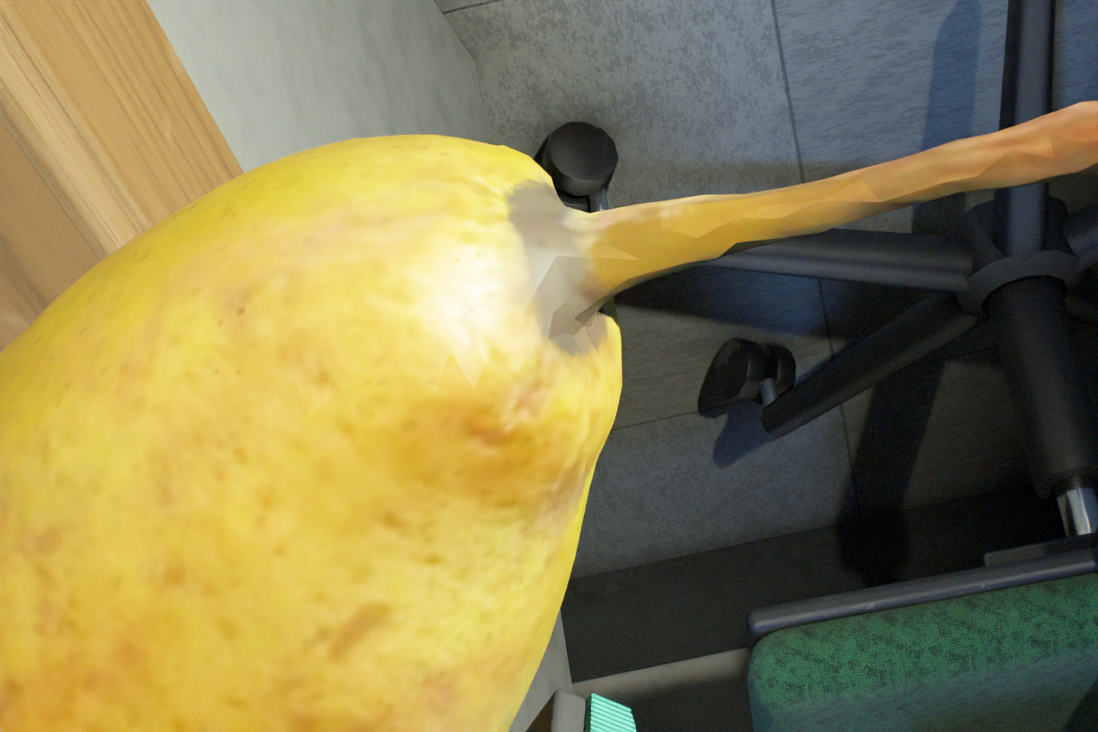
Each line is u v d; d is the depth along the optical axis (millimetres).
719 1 1510
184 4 1018
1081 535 1409
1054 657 1300
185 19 1014
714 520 2210
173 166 222
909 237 1622
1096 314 1710
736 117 1628
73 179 197
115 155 202
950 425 2106
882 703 1314
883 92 1628
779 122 1642
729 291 1838
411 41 1378
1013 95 1476
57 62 190
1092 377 2064
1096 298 1697
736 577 2251
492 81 1549
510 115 1586
